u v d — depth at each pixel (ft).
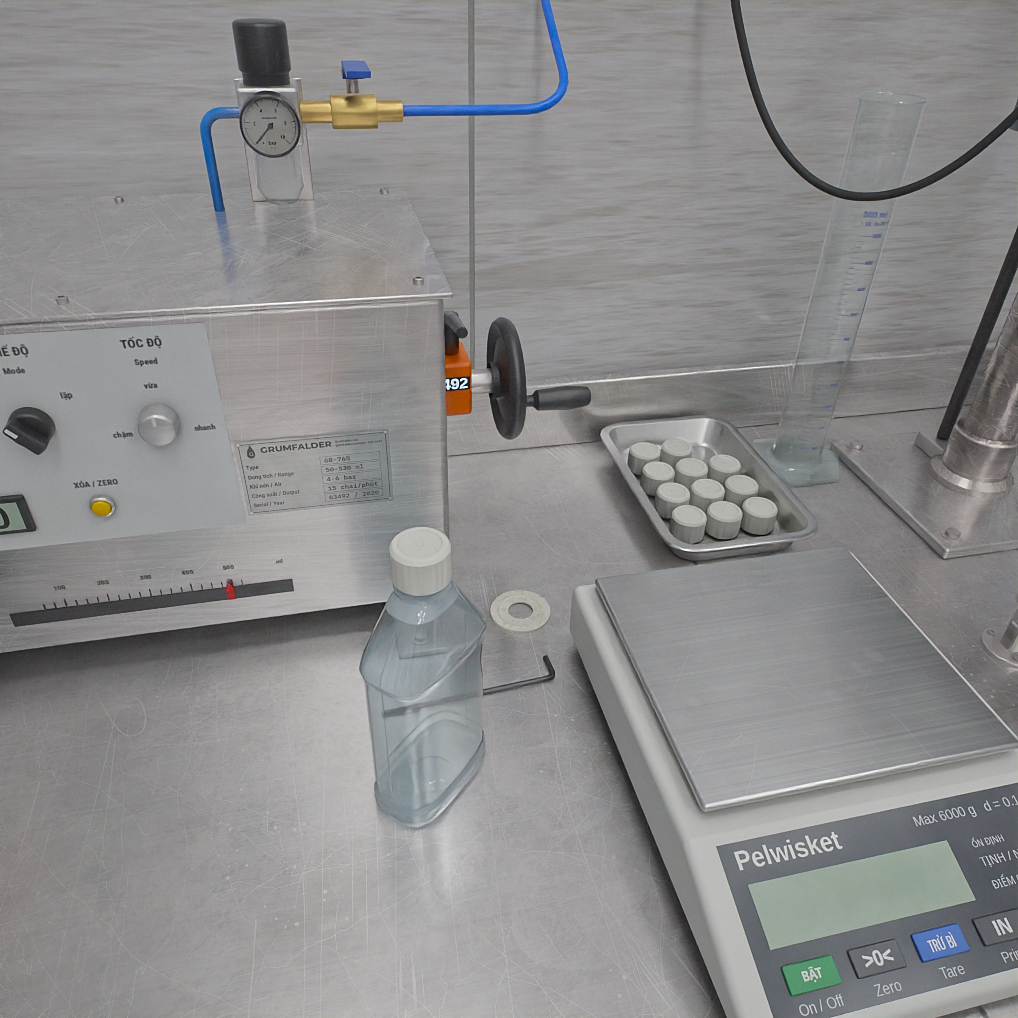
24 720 1.964
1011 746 1.687
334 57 2.355
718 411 3.154
